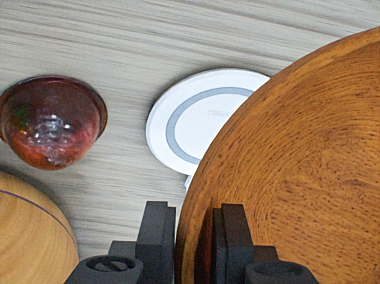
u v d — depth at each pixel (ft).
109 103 1.601
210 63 1.570
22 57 1.494
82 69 1.534
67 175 1.722
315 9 1.518
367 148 0.725
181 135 1.652
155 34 1.503
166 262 0.507
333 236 0.731
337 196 0.725
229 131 0.536
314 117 0.680
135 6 1.454
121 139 1.673
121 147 1.689
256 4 1.491
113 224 1.852
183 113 1.611
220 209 0.614
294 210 0.716
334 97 0.670
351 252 0.740
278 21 1.525
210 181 0.527
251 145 0.648
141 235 0.521
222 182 0.637
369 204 0.736
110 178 1.747
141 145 1.693
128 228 1.869
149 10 1.465
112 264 0.490
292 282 0.459
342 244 0.735
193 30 1.510
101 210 1.813
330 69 0.620
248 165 0.663
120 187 1.771
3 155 1.655
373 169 0.731
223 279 0.509
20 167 1.685
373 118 0.704
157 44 1.520
